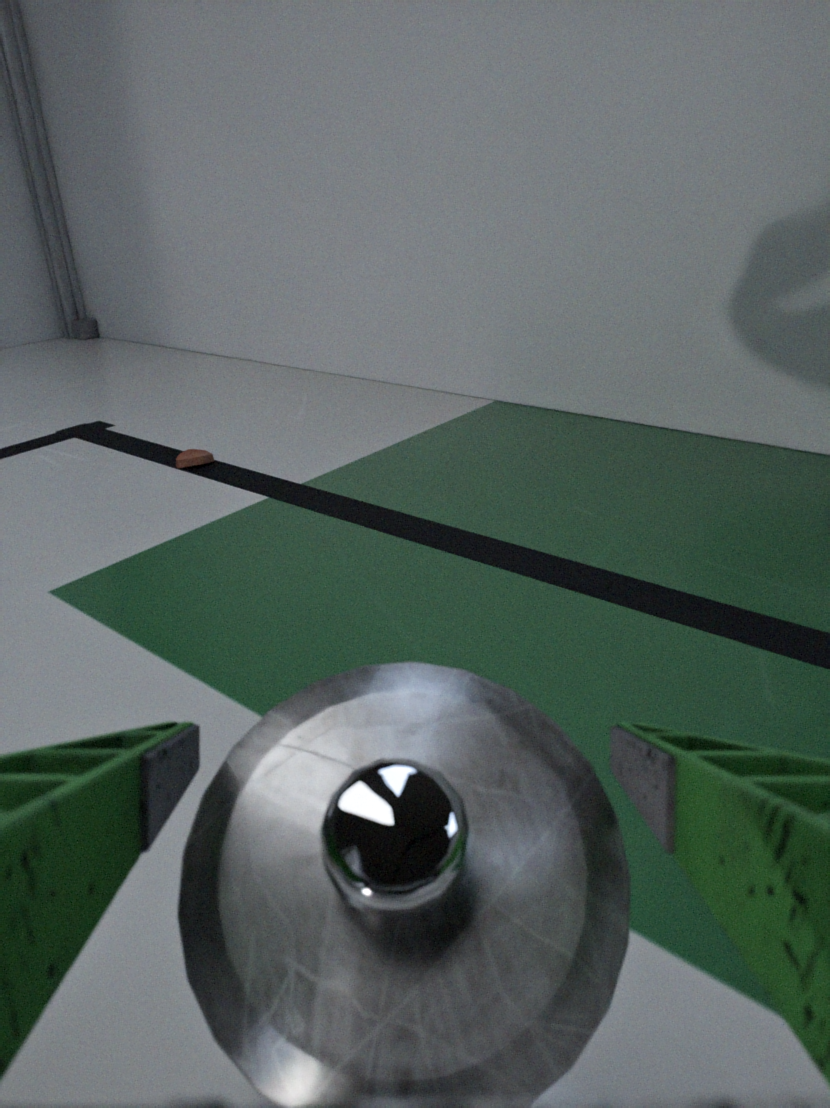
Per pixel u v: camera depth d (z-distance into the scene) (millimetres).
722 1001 209
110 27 922
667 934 228
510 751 121
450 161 694
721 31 524
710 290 591
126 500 566
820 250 534
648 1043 200
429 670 132
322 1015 102
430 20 657
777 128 524
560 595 411
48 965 71
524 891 109
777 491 523
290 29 754
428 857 95
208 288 983
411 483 569
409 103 699
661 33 548
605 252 633
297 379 878
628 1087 191
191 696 346
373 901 93
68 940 75
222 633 393
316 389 833
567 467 583
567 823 115
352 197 781
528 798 117
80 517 542
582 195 628
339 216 801
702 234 580
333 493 558
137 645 387
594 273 646
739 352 594
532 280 685
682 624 380
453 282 740
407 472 590
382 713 126
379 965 104
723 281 583
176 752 109
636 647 364
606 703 328
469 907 108
